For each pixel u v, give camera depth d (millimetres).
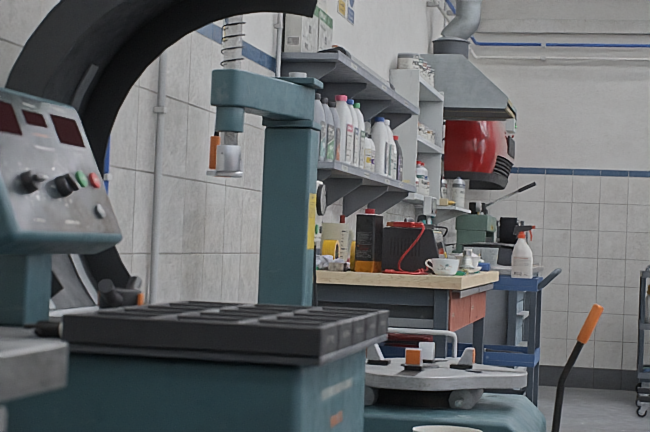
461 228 8875
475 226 8858
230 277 4271
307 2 2805
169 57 3622
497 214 10517
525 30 10452
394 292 4648
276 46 4683
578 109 10419
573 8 10446
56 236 2088
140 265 3459
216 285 4124
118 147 3278
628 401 9558
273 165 3800
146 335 1850
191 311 2063
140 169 3434
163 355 1851
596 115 10392
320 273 4649
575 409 8949
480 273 5336
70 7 2502
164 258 3641
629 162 10335
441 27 8982
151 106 3497
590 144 10395
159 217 3507
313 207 3846
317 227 3909
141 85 3419
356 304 4727
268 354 1824
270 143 3803
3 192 1963
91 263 2881
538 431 3423
